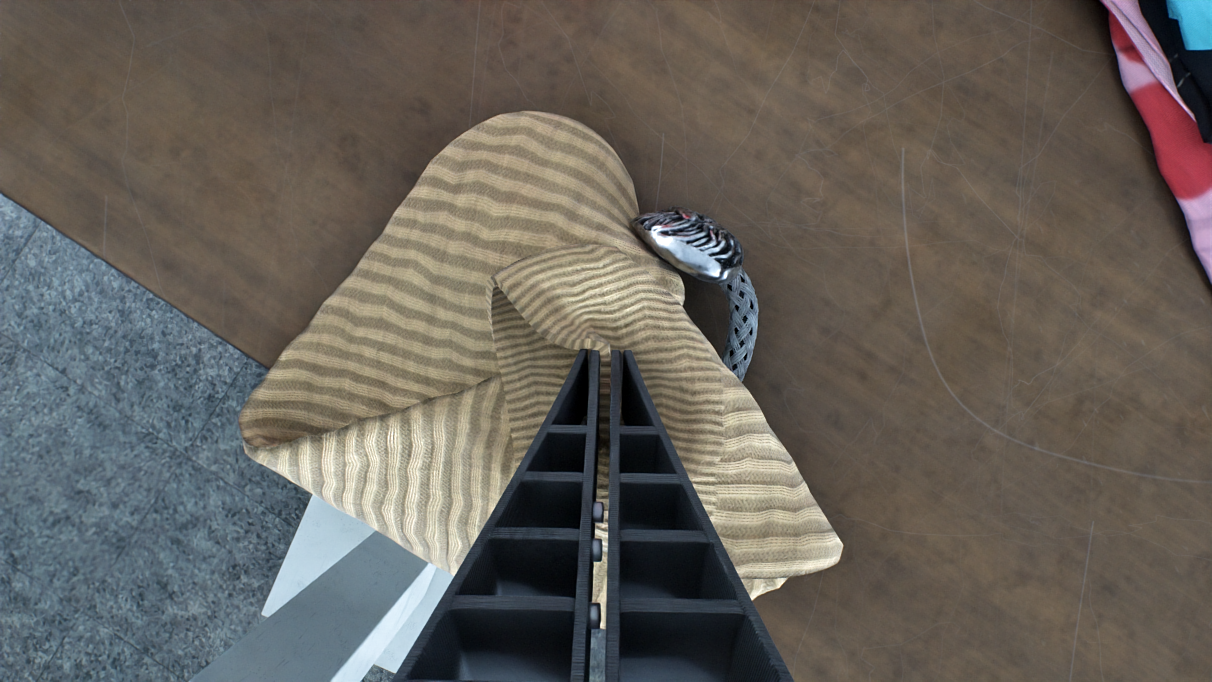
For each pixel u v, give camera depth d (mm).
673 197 165
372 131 166
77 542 1037
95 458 1036
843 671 165
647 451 112
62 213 167
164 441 1035
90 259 1036
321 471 153
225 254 167
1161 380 164
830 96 165
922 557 165
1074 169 164
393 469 154
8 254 1038
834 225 165
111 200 167
